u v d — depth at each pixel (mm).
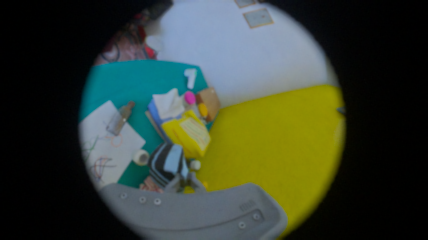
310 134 259
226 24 569
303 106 437
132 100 228
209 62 921
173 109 318
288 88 774
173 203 51
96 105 106
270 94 914
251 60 765
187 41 795
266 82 851
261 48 639
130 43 628
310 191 108
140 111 256
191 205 54
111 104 154
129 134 206
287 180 191
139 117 250
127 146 191
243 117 727
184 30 695
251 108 814
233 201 63
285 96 703
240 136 528
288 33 388
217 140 600
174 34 743
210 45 782
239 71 888
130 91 219
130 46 647
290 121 408
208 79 1063
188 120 388
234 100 1131
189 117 395
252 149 397
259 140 424
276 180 216
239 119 727
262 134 450
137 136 232
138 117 246
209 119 692
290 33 376
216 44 759
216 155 474
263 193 68
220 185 303
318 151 178
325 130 204
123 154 172
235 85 1007
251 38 605
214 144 574
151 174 124
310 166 167
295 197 129
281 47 537
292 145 287
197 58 922
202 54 875
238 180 292
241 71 881
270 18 355
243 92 1026
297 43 409
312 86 580
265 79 836
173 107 313
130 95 220
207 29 653
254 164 321
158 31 713
